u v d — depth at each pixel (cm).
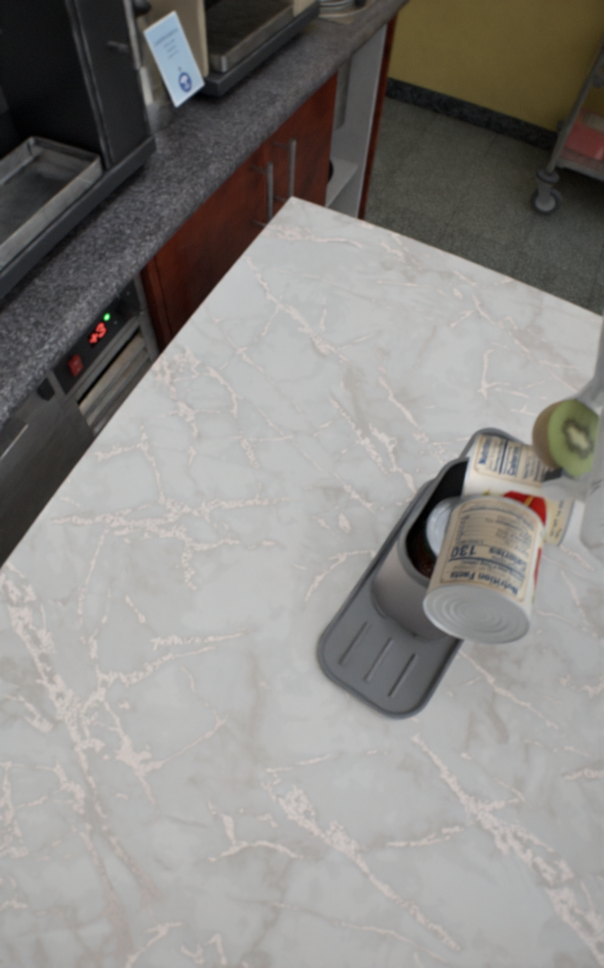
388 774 54.8
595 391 29.0
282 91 93.8
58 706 56.4
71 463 90.4
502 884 50.2
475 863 51.1
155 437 71.3
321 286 84.2
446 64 230.0
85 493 67.5
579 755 55.9
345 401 74.9
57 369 78.1
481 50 218.7
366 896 49.6
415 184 222.6
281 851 51.2
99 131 69.2
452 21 214.1
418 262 87.6
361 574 64.4
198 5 76.5
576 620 62.7
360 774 54.8
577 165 197.0
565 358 80.1
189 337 78.8
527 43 208.4
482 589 39.1
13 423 69.9
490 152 237.2
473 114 242.9
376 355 78.6
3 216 69.3
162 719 56.4
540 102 225.2
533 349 80.6
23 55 63.2
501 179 228.0
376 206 214.6
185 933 47.6
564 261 206.2
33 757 53.9
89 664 58.5
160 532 65.7
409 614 56.5
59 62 62.1
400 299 83.7
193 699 57.5
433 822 52.8
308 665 59.6
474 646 61.0
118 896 48.7
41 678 57.6
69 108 67.6
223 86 87.9
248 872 50.2
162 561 64.1
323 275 85.2
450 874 50.6
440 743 56.3
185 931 47.6
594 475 33.7
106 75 65.3
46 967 45.6
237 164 86.1
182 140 85.7
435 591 41.8
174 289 95.5
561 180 230.9
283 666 59.4
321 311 81.9
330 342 79.3
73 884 48.9
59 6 55.6
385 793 54.0
